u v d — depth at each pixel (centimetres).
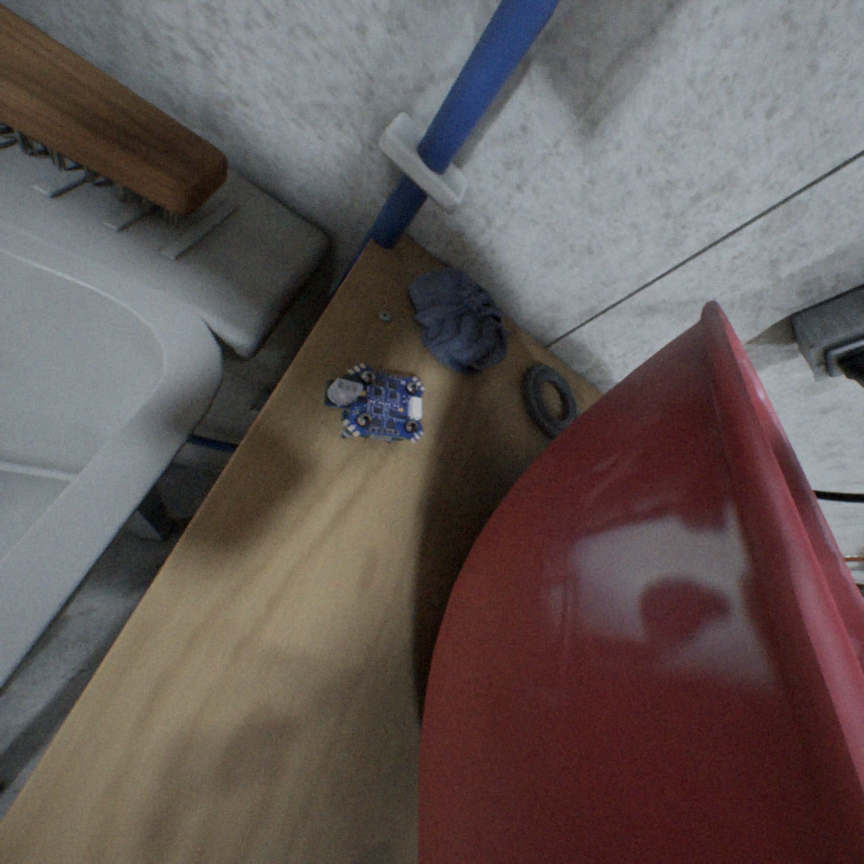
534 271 23.8
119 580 57.5
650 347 30.4
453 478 17.3
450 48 14.1
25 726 47.1
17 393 18.1
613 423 6.8
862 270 22.6
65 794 6.9
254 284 16.6
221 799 8.3
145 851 7.3
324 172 18.6
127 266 13.3
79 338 14.6
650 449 5.0
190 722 8.4
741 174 17.9
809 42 13.6
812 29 13.3
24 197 11.8
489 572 7.8
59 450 24.2
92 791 7.1
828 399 37.0
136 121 12.4
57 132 11.1
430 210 20.2
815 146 16.7
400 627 12.9
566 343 30.4
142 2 13.3
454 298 18.3
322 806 9.6
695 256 22.4
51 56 11.2
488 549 8.9
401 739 11.6
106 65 15.0
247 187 18.1
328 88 15.4
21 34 10.8
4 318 13.6
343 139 17.2
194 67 15.0
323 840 9.4
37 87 10.6
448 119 13.9
